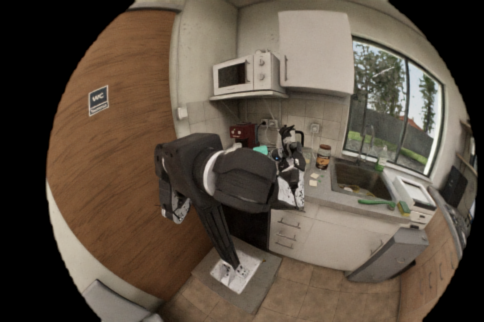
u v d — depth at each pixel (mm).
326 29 353
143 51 241
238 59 615
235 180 193
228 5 433
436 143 423
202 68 659
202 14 358
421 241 352
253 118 1172
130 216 442
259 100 1058
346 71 465
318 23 343
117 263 304
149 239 554
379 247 526
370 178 830
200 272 620
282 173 438
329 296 738
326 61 483
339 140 933
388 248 501
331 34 363
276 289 873
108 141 286
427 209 363
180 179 249
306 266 1048
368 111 6430
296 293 823
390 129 6057
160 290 565
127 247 399
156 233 606
